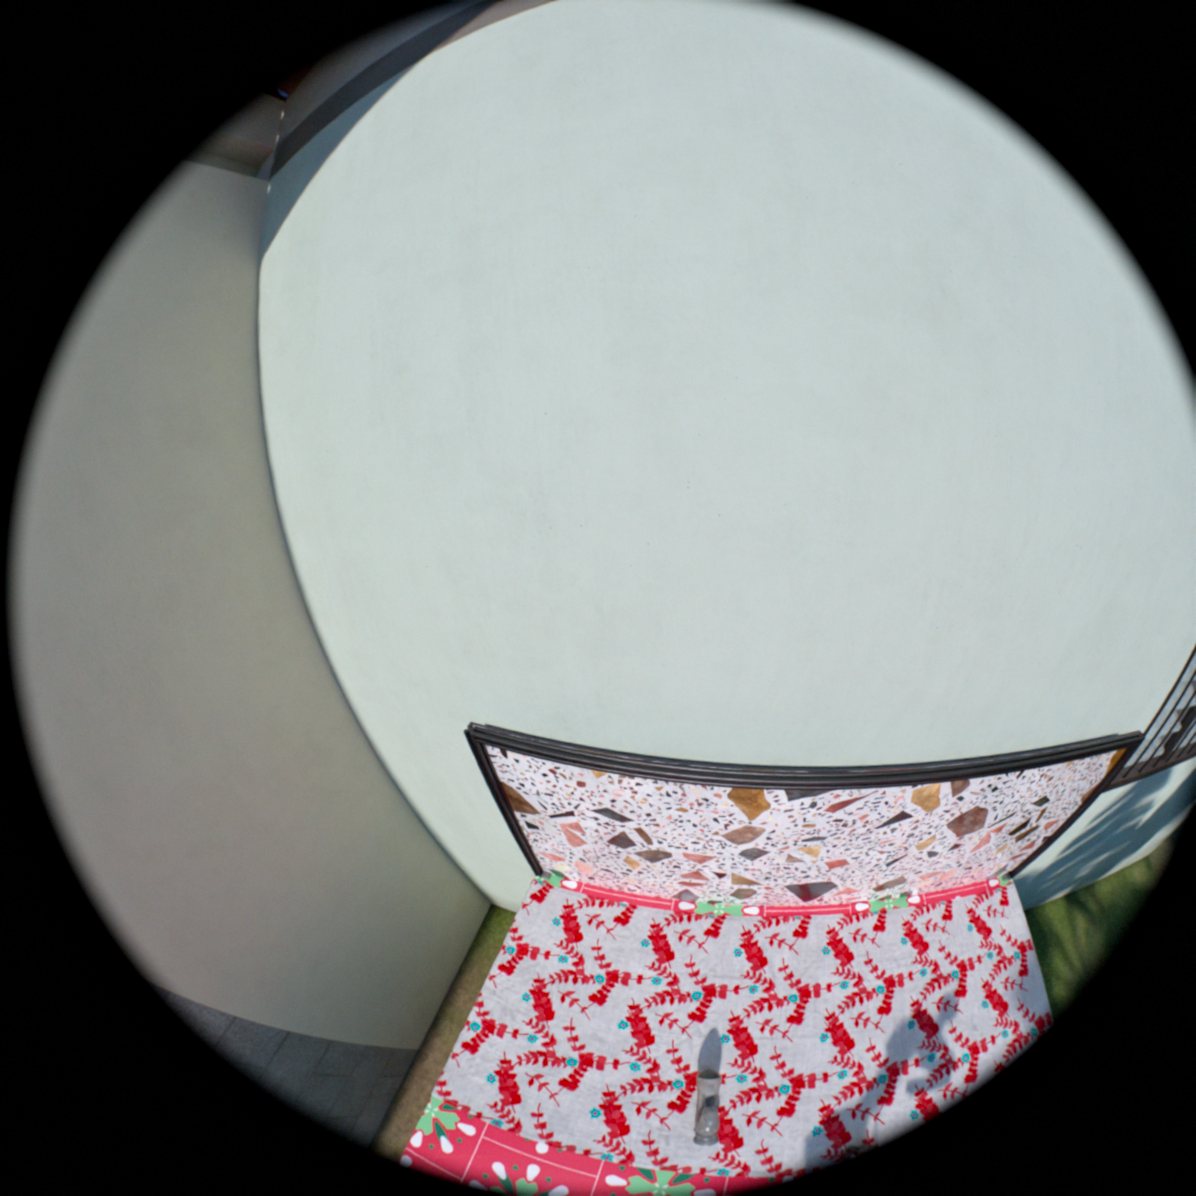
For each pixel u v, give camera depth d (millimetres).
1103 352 132
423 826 985
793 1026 368
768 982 483
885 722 427
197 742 351
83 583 164
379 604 559
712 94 152
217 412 364
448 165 235
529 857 737
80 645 156
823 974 464
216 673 415
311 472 483
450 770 734
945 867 495
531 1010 455
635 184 233
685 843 582
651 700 497
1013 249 137
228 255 248
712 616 424
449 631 537
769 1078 270
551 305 315
